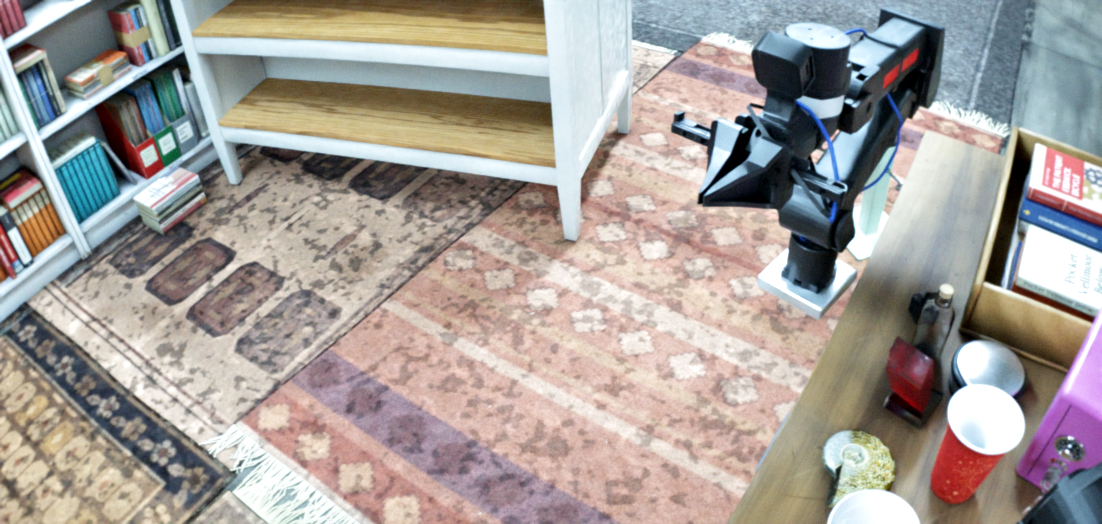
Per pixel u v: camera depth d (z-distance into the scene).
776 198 0.659
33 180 2.150
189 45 2.236
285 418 1.808
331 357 1.950
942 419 0.763
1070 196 0.895
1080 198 0.890
